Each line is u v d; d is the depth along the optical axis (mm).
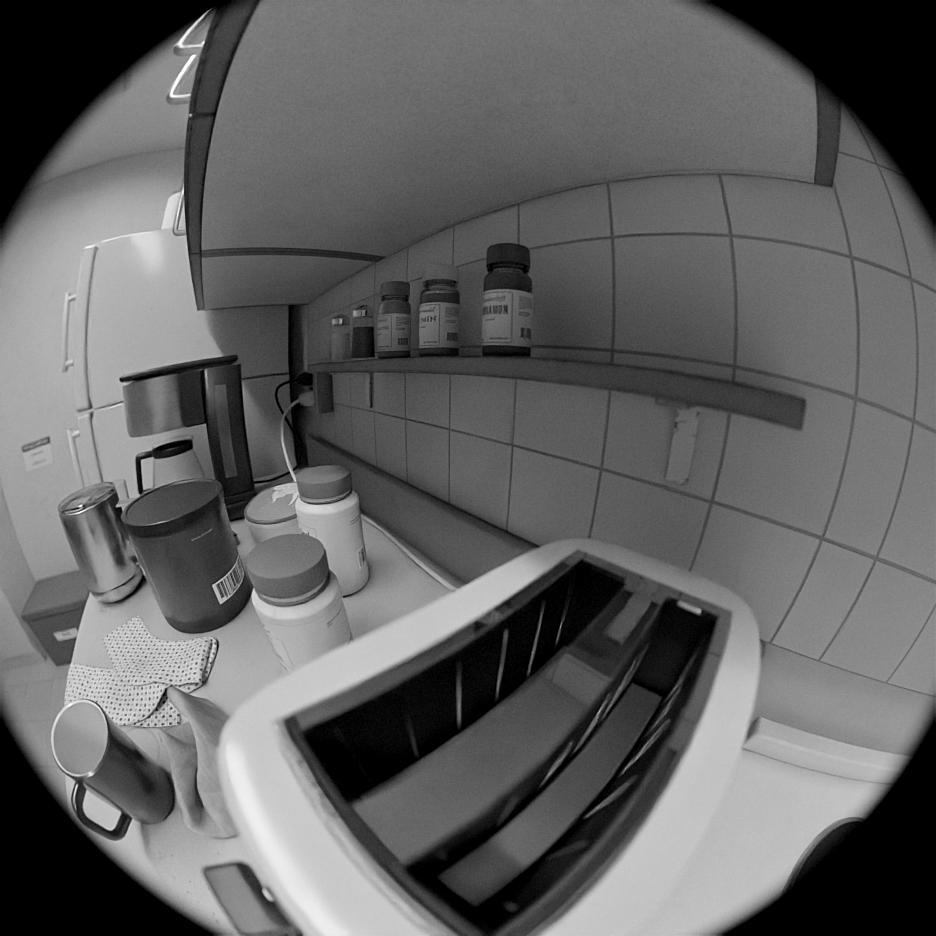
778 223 114
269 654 292
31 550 577
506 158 189
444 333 318
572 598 192
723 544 213
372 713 97
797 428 100
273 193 202
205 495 321
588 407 289
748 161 95
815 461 145
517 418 354
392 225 339
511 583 164
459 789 63
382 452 594
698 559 232
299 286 588
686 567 241
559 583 171
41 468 651
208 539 299
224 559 325
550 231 265
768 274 139
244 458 563
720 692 82
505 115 130
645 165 159
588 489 306
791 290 129
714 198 144
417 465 516
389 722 104
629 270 224
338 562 391
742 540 200
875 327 79
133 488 582
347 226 324
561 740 79
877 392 92
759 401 114
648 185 179
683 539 241
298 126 116
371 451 628
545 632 180
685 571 164
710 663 97
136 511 258
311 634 230
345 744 87
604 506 297
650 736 112
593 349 271
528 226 280
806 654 145
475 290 355
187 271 544
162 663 219
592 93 92
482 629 131
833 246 84
